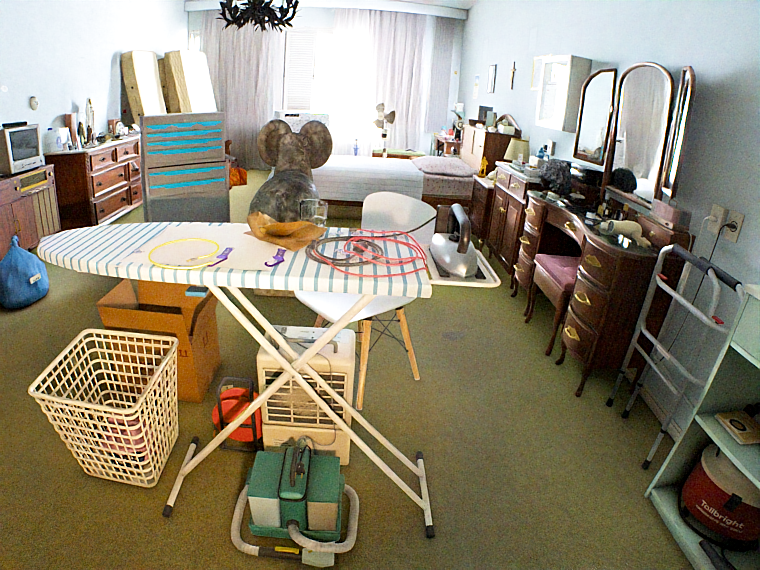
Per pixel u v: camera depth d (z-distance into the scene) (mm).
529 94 3628
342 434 1406
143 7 4455
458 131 5498
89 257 895
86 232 1053
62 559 978
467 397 1923
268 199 2519
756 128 1242
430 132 6735
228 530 1198
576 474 1484
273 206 2515
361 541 1216
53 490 1185
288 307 2601
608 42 2238
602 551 1148
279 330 1413
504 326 2561
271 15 3571
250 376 1955
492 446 1636
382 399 1881
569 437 1681
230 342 2200
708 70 1451
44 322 2159
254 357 2097
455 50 6261
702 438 1220
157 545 1095
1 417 1435
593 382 2055
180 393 1727
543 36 3224
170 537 1133
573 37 2694
